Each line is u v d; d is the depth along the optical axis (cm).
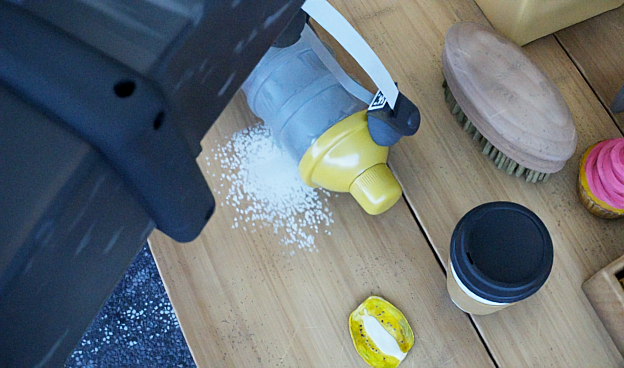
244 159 52.9
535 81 49.5
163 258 49.0
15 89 9.7
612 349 46.9
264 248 49.7
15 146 9.5
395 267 49.5
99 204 10.3
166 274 48.4
